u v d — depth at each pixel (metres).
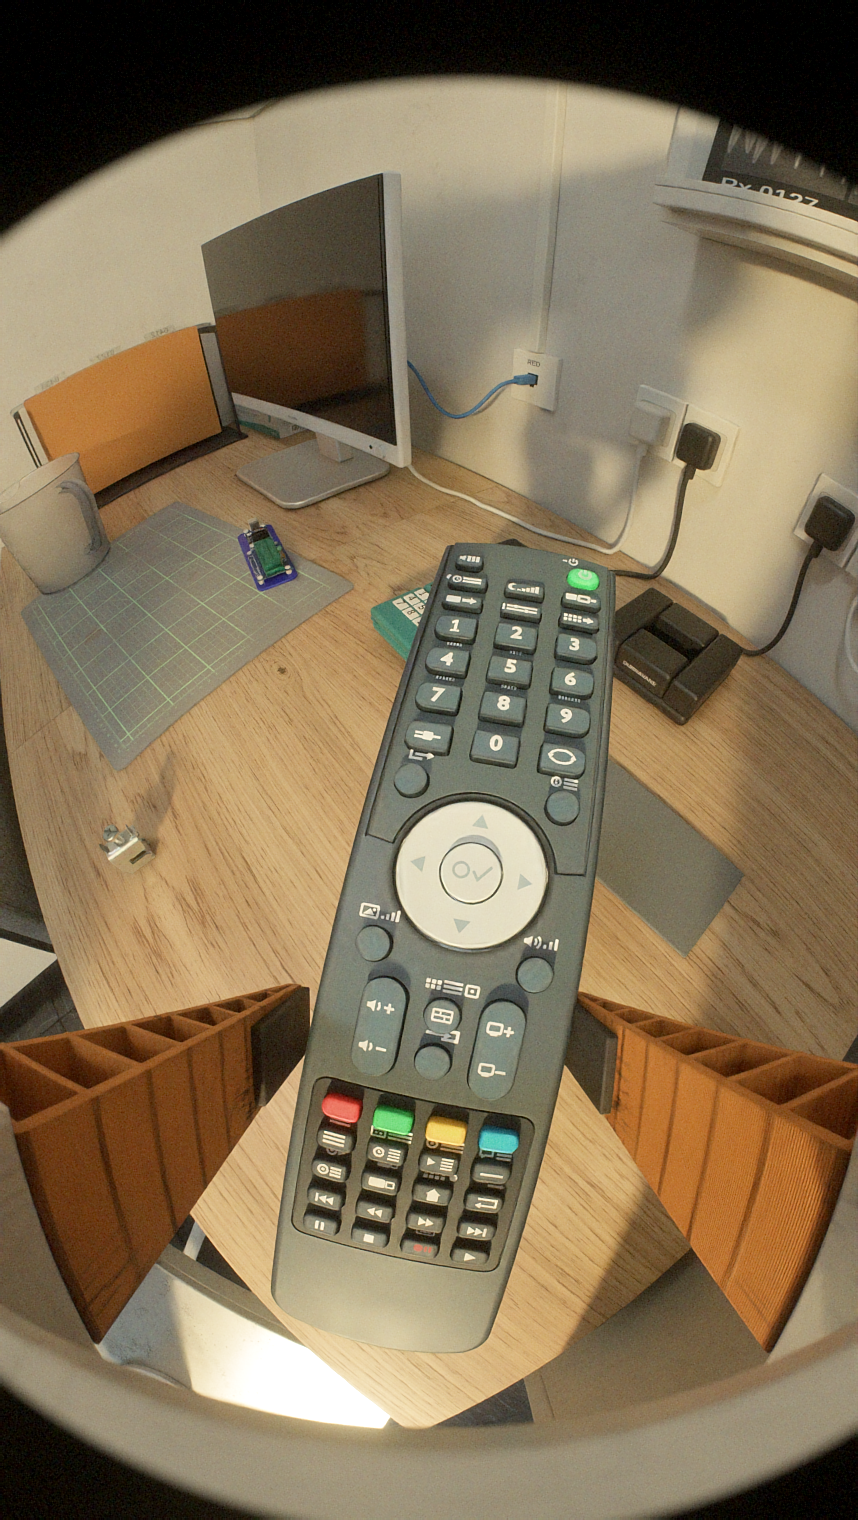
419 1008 0.092
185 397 0.617
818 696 0.436
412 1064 0.088
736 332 0.248
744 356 0.262
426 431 0.635
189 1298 0.261
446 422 0.592
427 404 0.589
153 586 0.494
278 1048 0.077
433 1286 0.073
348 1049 0.089
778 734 0.404
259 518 0.560
